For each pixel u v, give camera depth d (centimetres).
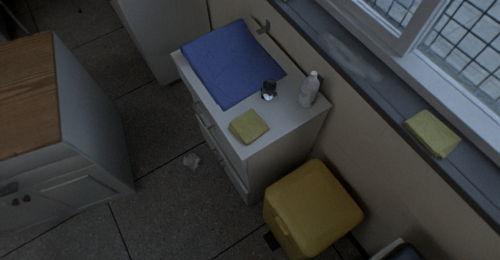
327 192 119.4
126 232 168.2
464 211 77.0
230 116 102.5
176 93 211.2
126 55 229.0
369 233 137.6
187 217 171.1
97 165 135.2
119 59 227.4
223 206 173.4
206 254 161.7
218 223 169.0
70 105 128.5
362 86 83.7
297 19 96.4
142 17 154.5
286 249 147.4
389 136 88.2
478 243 78.6
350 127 104.8
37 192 137.1
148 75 219.4
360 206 131.1
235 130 98.4
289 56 117.7
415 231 102.4
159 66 188.9
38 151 110.3
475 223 75.8
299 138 114.3
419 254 80.2
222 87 107.8
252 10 125.8
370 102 83.1
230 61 113.2
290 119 101.2
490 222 67.5
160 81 200.6
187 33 180.4
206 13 176.5
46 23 248.0
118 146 175.2
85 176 139.7
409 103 80.7
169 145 192.5
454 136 74.0
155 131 197.6
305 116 101.6
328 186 120.5
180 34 178.0
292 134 105.1
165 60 187.8
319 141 134.0
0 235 161.7
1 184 120.1
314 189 120.2
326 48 90.4
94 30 242.5
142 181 181.9
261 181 135.0
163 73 195.9
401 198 99.5
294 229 113.8
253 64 112.2
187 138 194.5
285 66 111.8
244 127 99.0
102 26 244.3
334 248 161.2
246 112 101.4
